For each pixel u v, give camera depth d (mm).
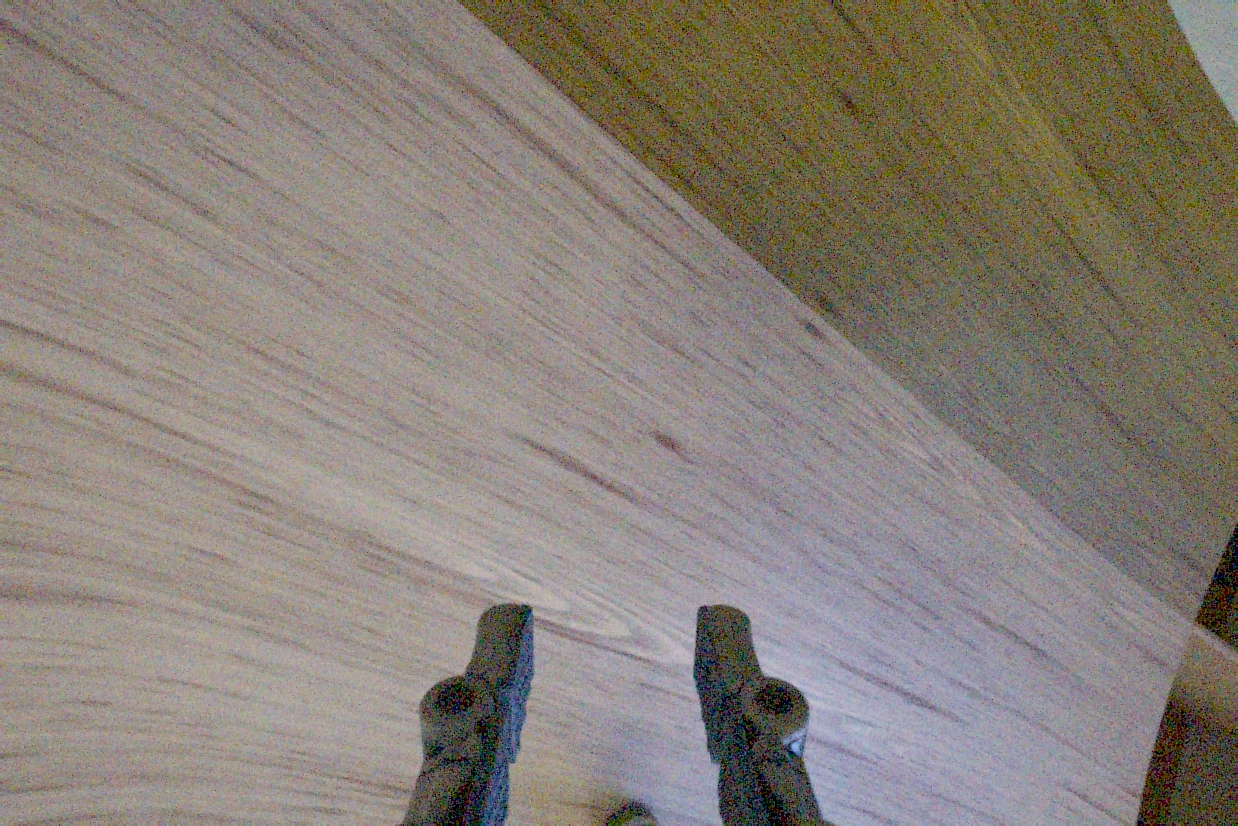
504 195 387
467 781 121
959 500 615
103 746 331
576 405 423
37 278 299
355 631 376
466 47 368
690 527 476
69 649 320
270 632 356
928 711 627
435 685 140
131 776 338
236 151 324
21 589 311
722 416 479
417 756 401
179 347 323
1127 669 779
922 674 618
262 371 340
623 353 435
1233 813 1663
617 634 457
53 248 300
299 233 340
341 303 353
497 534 408
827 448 531
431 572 392
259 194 331
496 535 408
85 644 322
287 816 371
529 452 412
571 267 411
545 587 428
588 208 412
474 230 381
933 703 630
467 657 409
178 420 326
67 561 315
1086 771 756
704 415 471
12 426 302
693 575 482
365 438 366
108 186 305
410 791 402
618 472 443
